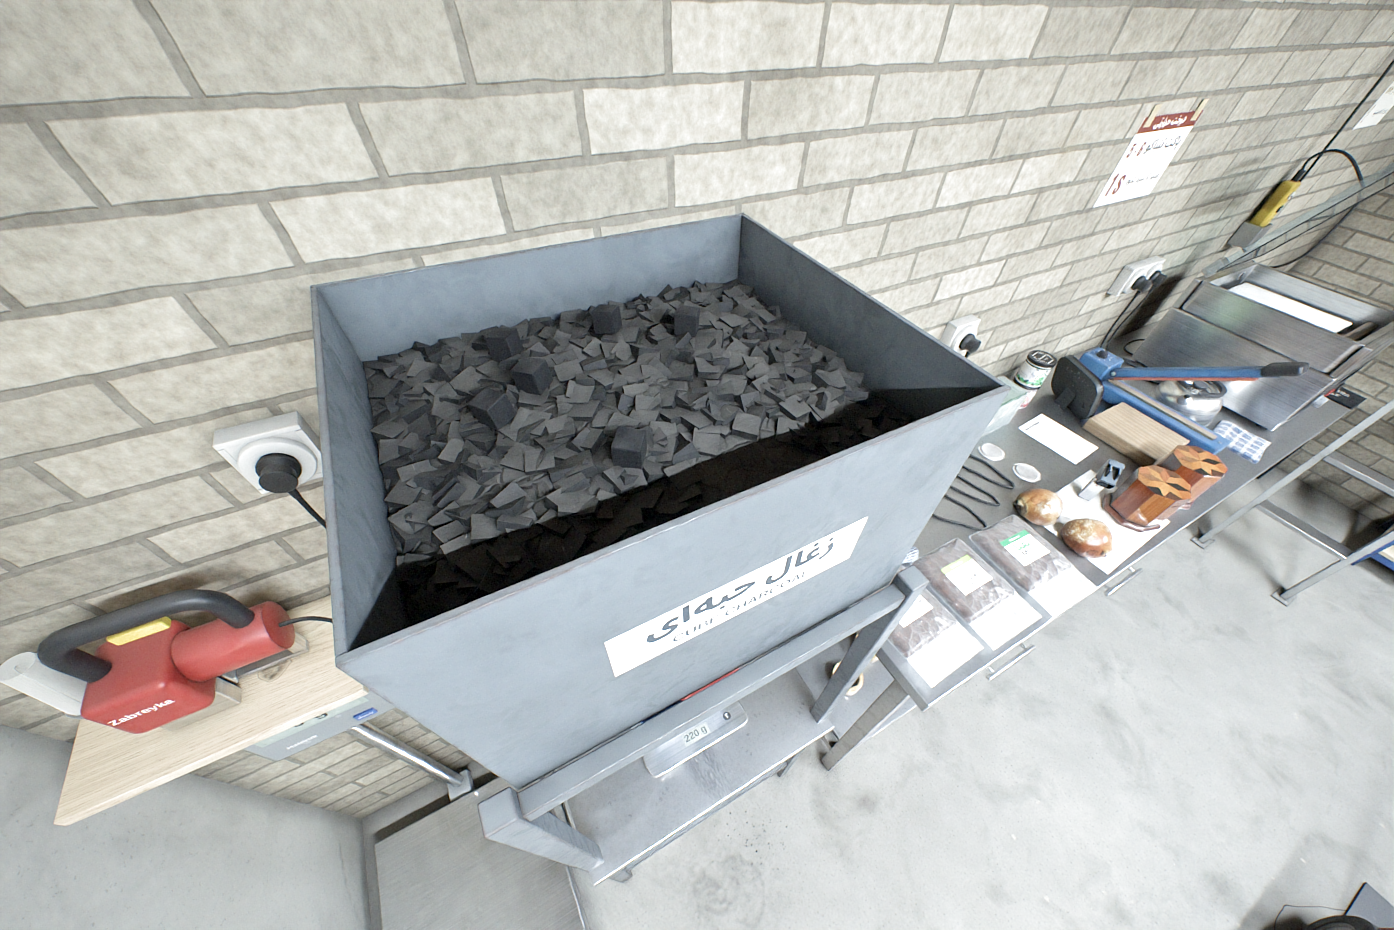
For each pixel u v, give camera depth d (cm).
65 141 37.6
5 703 65.6
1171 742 165.4
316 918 109.5
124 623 53.9
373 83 43.6
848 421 47.2
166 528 60.6
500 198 54.3
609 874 88.9
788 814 147.0
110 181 40.0
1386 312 136.9
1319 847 147.1
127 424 51.5
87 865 70.7
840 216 79.2
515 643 29.7
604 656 37.2
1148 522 114.6
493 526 37.5
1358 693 179.5
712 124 60.0
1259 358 139.7
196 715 65.8
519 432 43.4
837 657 163.7
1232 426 143.6
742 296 64.9
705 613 41.2
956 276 105.6
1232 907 136.8
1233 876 141.5
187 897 83.0
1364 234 210.3
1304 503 243.4
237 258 47.0
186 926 80.9
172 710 60.1
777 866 138.6
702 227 62.7
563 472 40.0
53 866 66.8
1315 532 196.1
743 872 137.4
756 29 55.4
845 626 60.5
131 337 47.1
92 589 61.2
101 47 35.6
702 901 132.9
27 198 38.6
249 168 43.4
